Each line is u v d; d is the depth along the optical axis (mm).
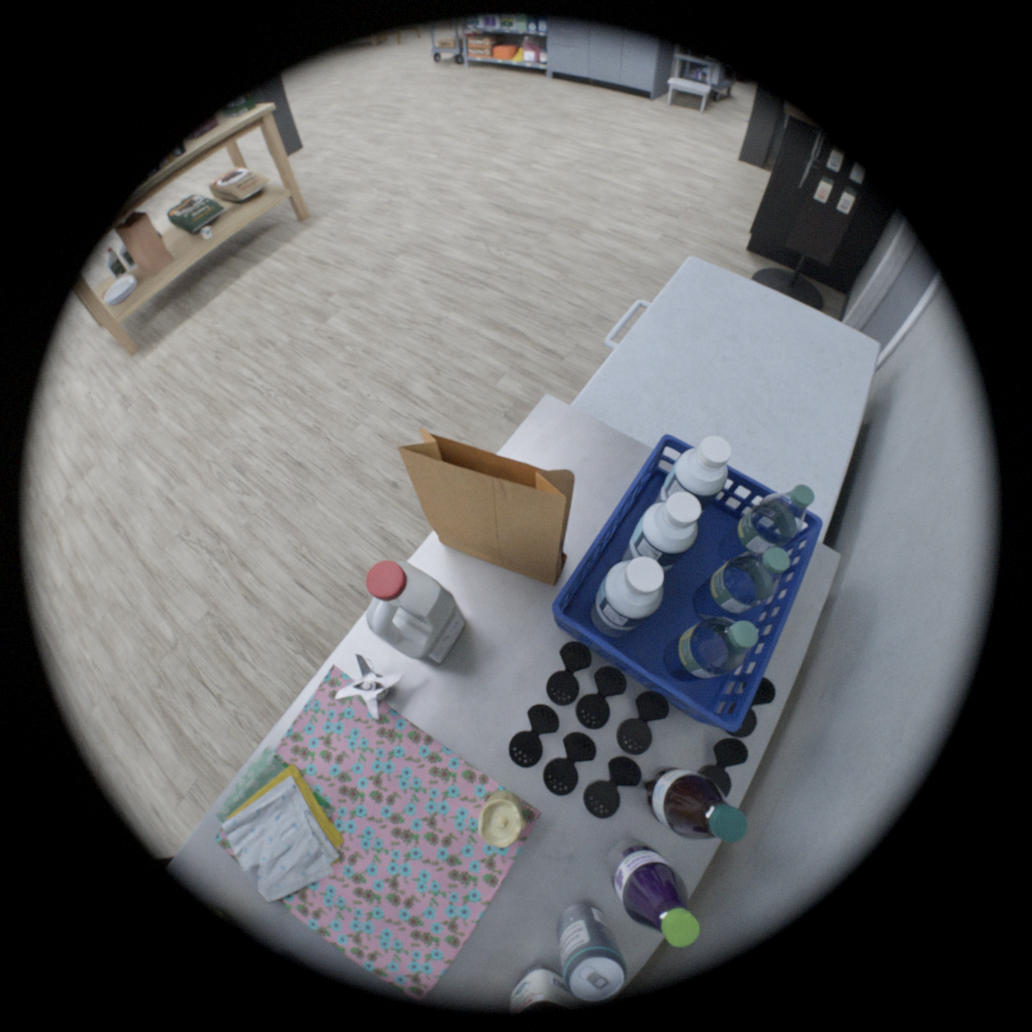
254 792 549
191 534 1754
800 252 1959
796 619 637
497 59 4024
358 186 2969
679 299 1029
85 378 2258
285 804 536
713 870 572
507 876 511
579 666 606
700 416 871
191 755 1370
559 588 676
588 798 537
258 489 1836
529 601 669
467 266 2442
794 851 441
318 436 1946
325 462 1881
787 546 668
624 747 562
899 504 672
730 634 439
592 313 2224
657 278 2340
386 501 1783
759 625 599
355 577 1644
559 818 539
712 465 539
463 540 650
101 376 2247
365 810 548
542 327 2190
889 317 1489
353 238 2644
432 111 3598
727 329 980
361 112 3731
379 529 1729
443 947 471
